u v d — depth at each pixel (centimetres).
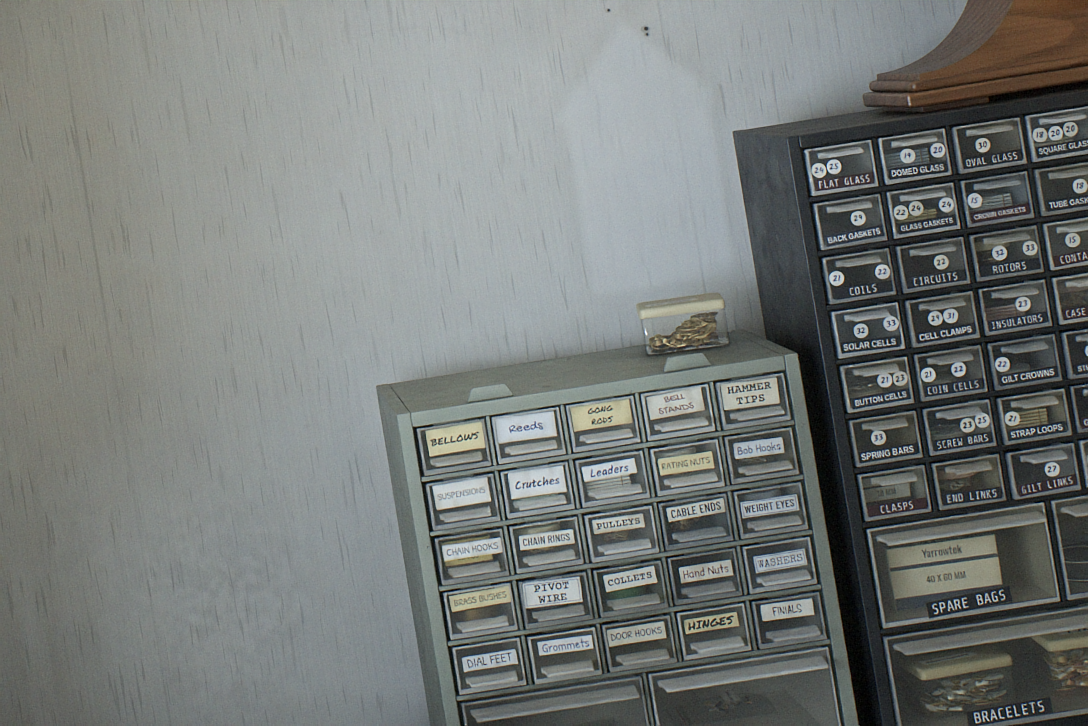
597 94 219.6
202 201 219.6
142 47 219.9
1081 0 195.2
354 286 219.4
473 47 219.8
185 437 219.1
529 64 219.7
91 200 219.6
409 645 218.7
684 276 219.3
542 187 219.5
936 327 200.4
